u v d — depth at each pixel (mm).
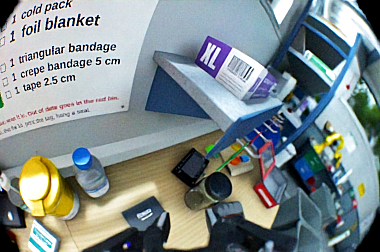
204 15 202
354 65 614
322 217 628
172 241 256
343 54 229
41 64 88
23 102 88
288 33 495
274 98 455
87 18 97
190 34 228
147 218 269
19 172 107
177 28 202
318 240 303
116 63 187
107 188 263
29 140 131
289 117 612
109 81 203
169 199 349
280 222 557
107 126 283
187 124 537
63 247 101
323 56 586
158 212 293
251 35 322
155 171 399
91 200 244
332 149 1603
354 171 996
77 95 175
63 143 216
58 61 110
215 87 184
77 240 144
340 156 1200
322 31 332
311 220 540
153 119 379
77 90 169
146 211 282
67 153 242
